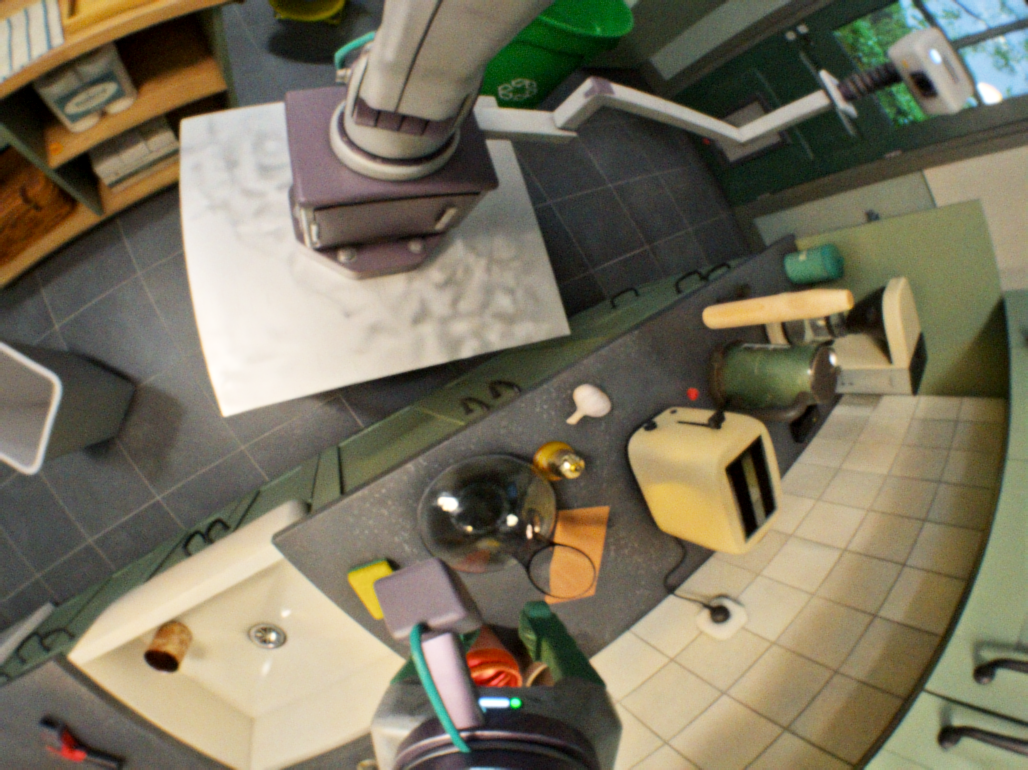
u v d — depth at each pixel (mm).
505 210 617
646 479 643
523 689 119
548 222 1649
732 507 527
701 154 2097
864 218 1535
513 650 596
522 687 121
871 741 238
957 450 593
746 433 533
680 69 1733
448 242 580
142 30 531
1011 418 299
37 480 828
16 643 480
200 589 431
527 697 114
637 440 646
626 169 1838
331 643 674
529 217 634
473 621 101
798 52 1175
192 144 410
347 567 492
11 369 640
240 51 1047
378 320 542
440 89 148
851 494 713
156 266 1040
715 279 797
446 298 581
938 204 1145
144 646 488
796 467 907
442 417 907
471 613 98
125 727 296
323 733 511
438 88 147
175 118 913
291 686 627
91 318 941
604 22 1004
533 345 1292
